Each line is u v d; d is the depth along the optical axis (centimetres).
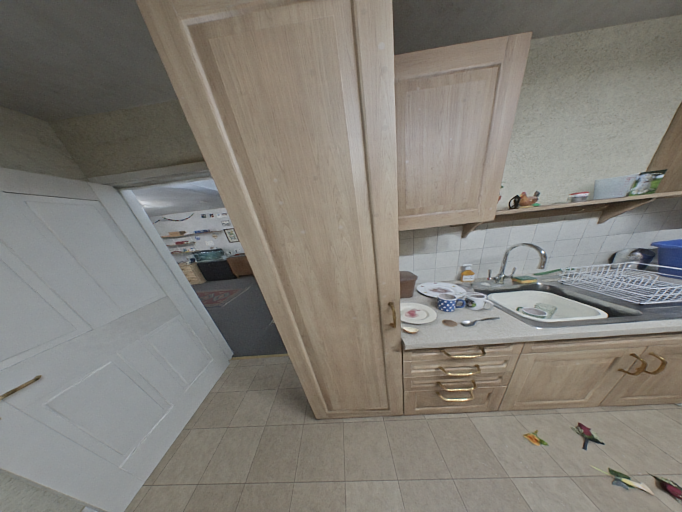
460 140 62.0
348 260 55.6
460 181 67.6
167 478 88.7
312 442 96.6
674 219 101.8
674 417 89.7
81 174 95.0
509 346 71.9
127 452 84.5
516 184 95.1
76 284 77.7
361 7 33.0
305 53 35.8
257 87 38.1
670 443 80.9
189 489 83.9
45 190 74.0
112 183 97.1
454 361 75.2
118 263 94.2
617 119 82.7
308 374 80.4
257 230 51.7
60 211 77.3
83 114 84.2
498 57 52.9
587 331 62.8
